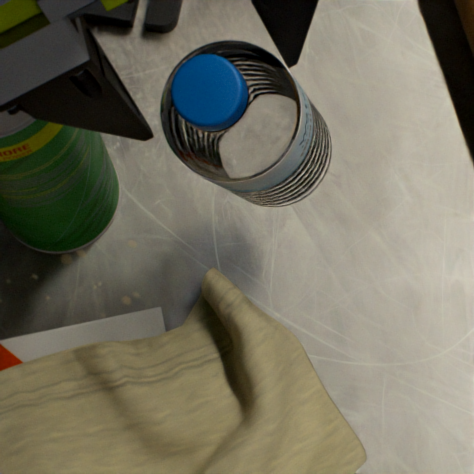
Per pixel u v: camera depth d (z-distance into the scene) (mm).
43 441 688
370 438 708
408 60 761
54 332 721
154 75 760
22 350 719
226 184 546
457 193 741
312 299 727
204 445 695
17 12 483
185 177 745
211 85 489
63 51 488
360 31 766
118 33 767
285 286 729
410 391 714
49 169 617
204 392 701
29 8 483
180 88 490
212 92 489
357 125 752
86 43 502
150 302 728
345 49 763
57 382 709
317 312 725
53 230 693
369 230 736
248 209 740
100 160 674
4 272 733
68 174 637
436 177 744
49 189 638
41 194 640
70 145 616
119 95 520
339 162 746
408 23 767
